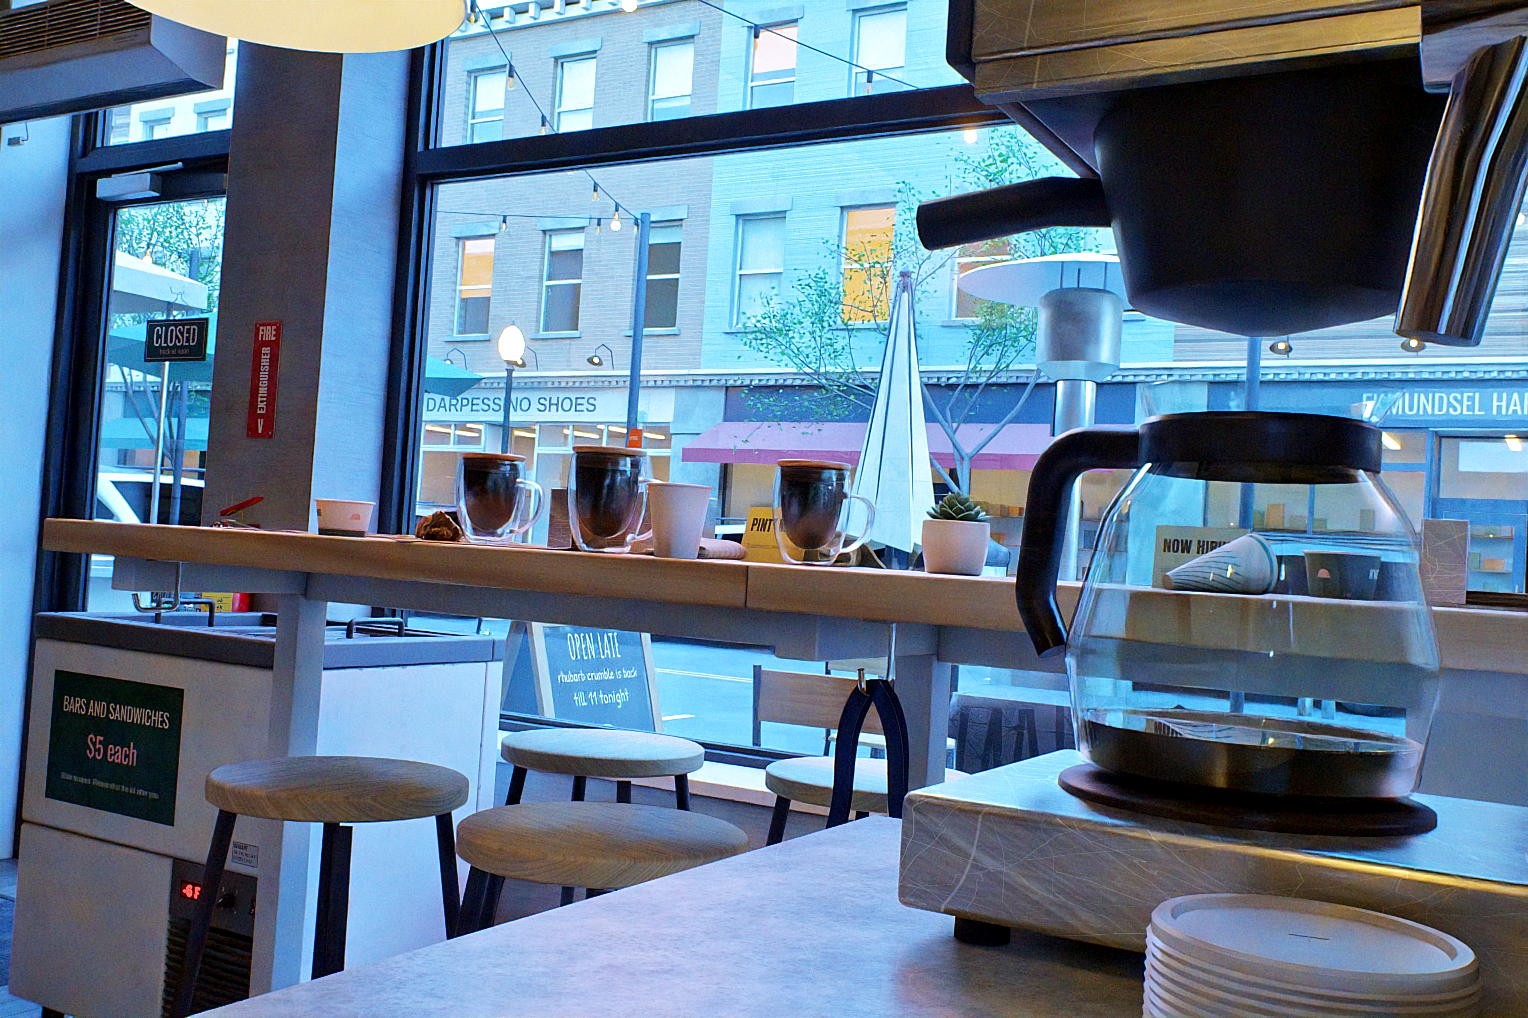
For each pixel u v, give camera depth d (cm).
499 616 204.6
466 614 207.8
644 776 217.4
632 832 159.4
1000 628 127.8
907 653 162.8
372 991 47.5
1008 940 58.5
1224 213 57.6
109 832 277.6
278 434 357.4
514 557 156.4
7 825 435.5
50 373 442.6
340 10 237.0
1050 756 72.8
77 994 279.3
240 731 260.7
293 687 223.6
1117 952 58.3
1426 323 26.7
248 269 367.0
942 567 172.1
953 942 58.2
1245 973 41.3
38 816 289.1
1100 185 66.0
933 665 169.6
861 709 137.6
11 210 429.9
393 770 191.1
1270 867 51.3
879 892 66.3
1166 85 57.5
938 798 58.1
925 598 131.5
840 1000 49.6
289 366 357.0
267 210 364.8
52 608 440.5
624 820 166.1
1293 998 40.5
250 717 259.6
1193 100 57.5
